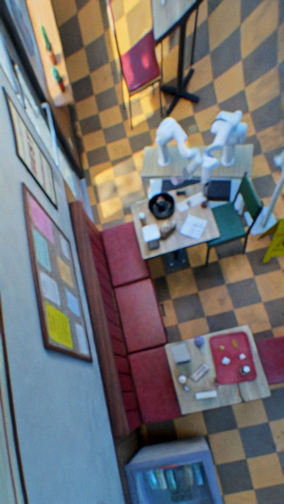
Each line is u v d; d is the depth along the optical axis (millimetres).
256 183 3295
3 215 1298
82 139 3911
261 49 3578
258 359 2235
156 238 2410
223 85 3617
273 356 2483
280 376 2442
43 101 2747
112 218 3573
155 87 3826
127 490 2108
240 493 2745
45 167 2083
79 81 4096
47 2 3234
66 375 1550
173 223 2476
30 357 1226
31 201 1643
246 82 3556
